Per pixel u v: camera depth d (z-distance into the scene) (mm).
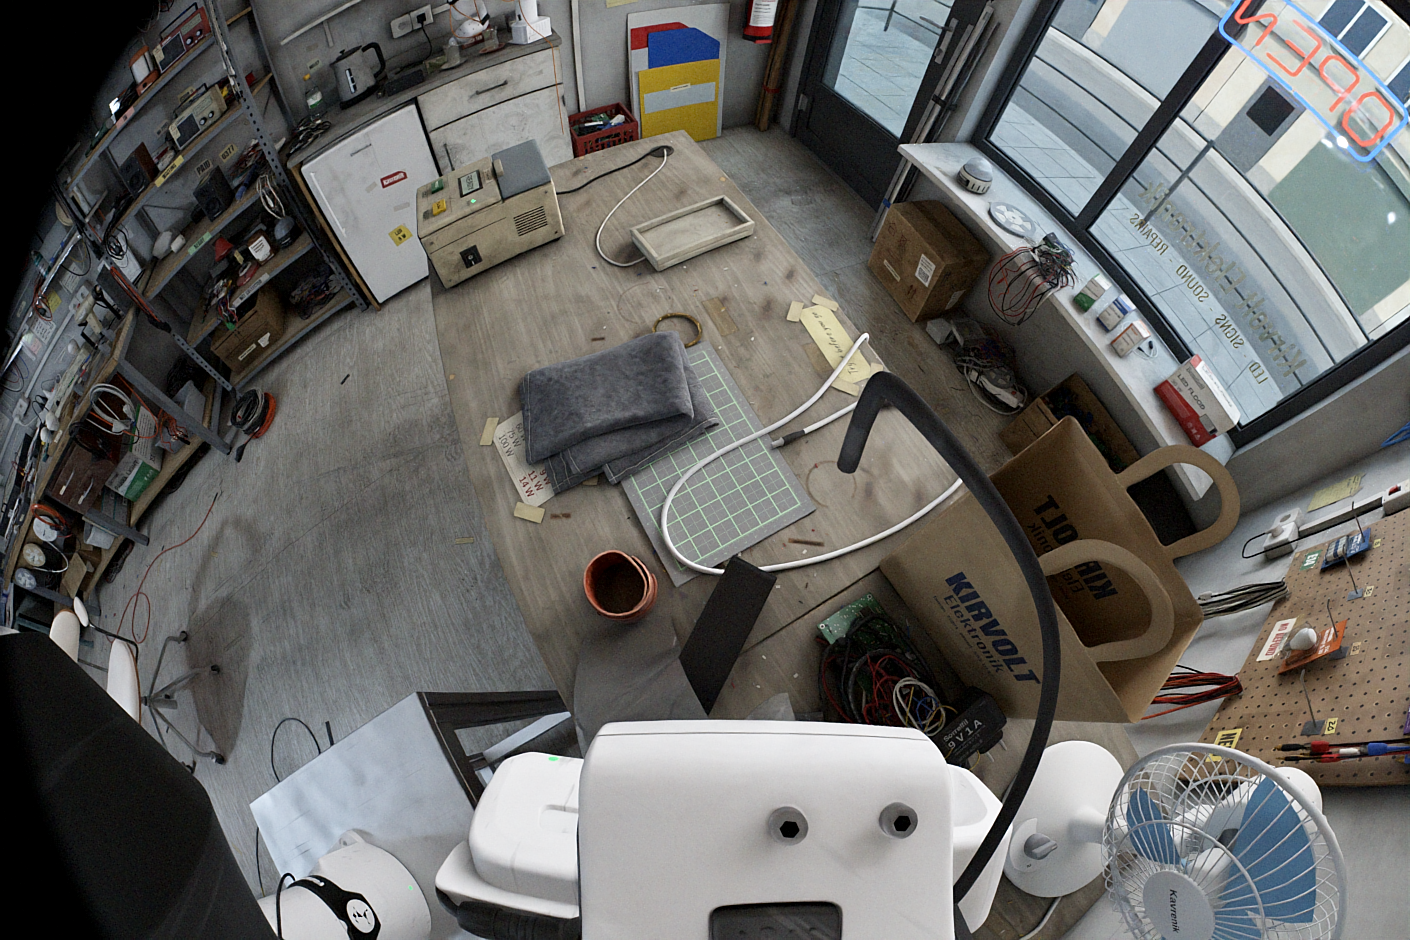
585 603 467
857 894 64
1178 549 357
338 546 1118
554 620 453
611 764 64
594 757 64
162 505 750
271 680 870
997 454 1831
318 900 169
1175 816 520
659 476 527
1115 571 434
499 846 101
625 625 471
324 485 1154
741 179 2074
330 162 733
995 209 1402
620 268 614
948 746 418
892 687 460
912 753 77
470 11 719
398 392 1343
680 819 62
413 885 300
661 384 521
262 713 811
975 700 432
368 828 309
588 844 58
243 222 701
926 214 1721
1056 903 452
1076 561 288
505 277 568
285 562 1019
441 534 1254
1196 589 1167
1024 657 396
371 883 250
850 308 1909
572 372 508
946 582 444
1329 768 343
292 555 1038
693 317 606
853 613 523
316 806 288
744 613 410
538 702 746
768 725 80
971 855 128
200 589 799
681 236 638
